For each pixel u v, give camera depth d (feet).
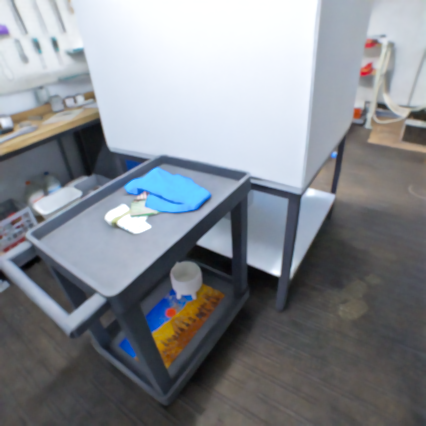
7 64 5.853
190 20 2.871
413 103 13.791
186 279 4.666
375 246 6.015
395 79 13.686
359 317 4.578
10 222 6.354
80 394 3.803
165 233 2.689
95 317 1.870
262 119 3.084
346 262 5.696
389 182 8.375
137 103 4.054
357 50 4.160
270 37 2.526
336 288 5.159
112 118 4.580
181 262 4.571
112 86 4.158
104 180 7.869
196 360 3.480
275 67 2.670
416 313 4.502
